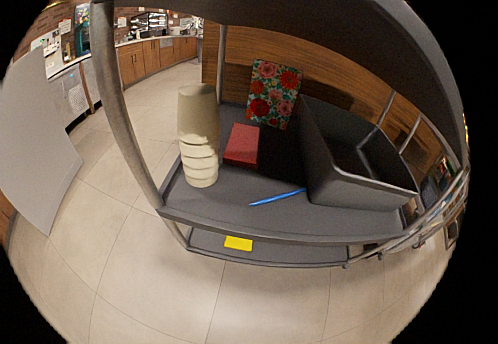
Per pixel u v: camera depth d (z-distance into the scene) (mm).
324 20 93
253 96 464
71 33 698
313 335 296
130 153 154
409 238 268
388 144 348
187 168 283
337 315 351
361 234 241
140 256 574
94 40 58
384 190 206
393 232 213
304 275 567
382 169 367
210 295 498
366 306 316
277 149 423
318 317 376
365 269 516
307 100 442
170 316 390
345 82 508
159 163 1012
